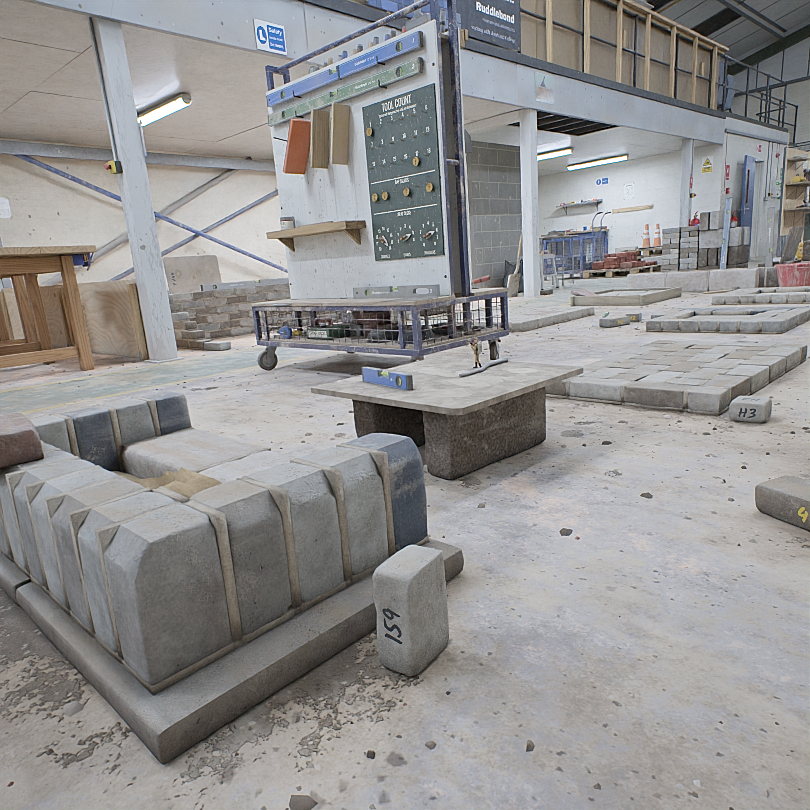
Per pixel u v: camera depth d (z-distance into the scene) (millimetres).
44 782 779
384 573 886
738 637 945
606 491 1528
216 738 822
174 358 4599
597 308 5935
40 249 4006
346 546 1062
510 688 868
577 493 1529
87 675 939
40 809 741
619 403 2330
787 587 1067
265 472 1050
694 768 722
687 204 11120
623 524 1343
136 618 818
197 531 858
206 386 3407
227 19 4596
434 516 1457
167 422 1786
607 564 1181
